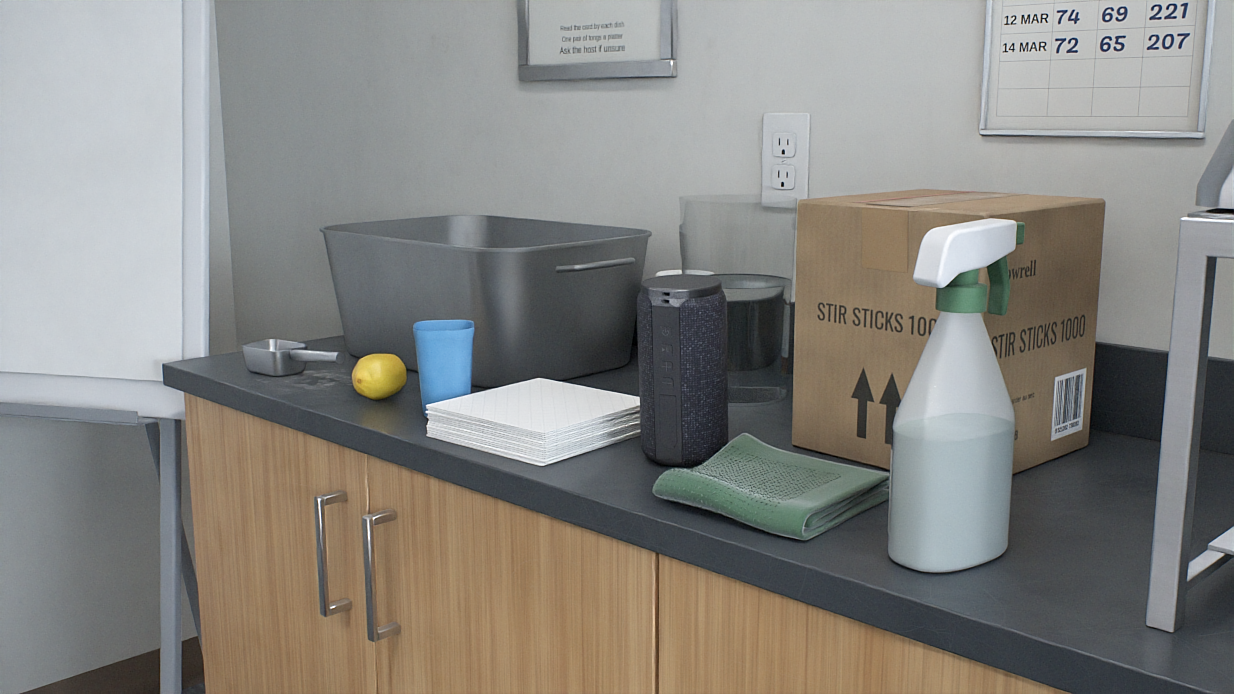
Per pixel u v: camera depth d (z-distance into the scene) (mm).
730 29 1521
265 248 2400
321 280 2272
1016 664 776
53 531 2319
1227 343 1159
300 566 1454
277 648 1524
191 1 1625
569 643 1120
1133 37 1178
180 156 1639
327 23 2140
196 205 1644
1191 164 1159
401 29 1993
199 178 1640
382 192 2095
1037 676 767
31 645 2319
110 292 1681
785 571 900
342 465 1355
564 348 1463
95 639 2407
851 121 1416
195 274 1651
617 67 1649
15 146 1704
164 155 1645
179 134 1638
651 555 1028
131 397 1690
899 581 854
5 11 1694
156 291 1663
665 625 1028
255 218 2411
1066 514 992
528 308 1409
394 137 2048
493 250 1374
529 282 1400
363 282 1561
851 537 942
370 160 2106
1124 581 853
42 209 1700
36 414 1671
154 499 2455
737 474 1036
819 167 1456
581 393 1274
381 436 1254
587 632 1100
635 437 1228
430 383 1278
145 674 2488
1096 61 1206
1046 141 1255
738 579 934
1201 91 1138
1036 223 1057
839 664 903
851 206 1099
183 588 2527
